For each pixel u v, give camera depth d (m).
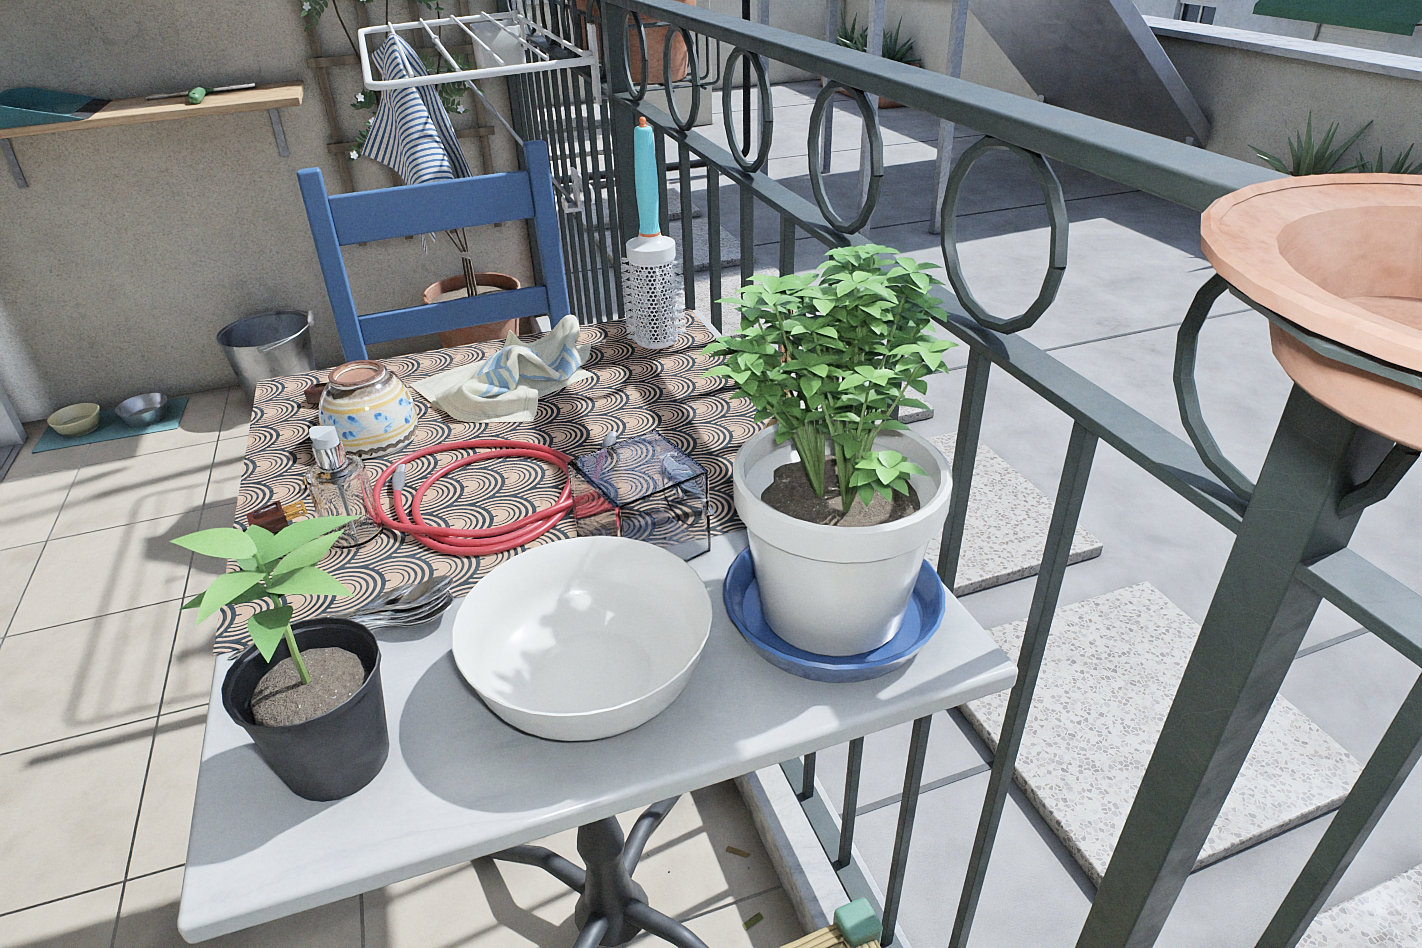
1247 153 3.499
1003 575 1.725
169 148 2.195
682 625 0.599
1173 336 2.660
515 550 0.706
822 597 0.553
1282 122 3.328
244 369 2.322
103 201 2.204
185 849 1.288
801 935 1.162
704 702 0.570
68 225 2.204
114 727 1.488
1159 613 1.613
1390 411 0.190
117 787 1.383
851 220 3.661
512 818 0.501
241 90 2.120
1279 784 1.297
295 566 0.478
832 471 0.604
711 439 0.840
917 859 1.251
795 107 5.608
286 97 2.012
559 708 0.561
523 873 1.247
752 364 0.489
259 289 2.442
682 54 1.500
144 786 1.385
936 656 0.598
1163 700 1.441
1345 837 0.394
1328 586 0.368
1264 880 1.203
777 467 0.613
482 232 2.572
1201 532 1.857
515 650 0.595
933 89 0.558
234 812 0.508
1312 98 3.195
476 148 2.447
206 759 0.540
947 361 2.557
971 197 3.893
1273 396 2.337
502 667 0.580
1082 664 1.514
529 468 0.806
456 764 0.534
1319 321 0.178
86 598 1.773
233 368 2.348
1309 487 0.367
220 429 2.341
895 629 0.598
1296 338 0.209
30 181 2.127
